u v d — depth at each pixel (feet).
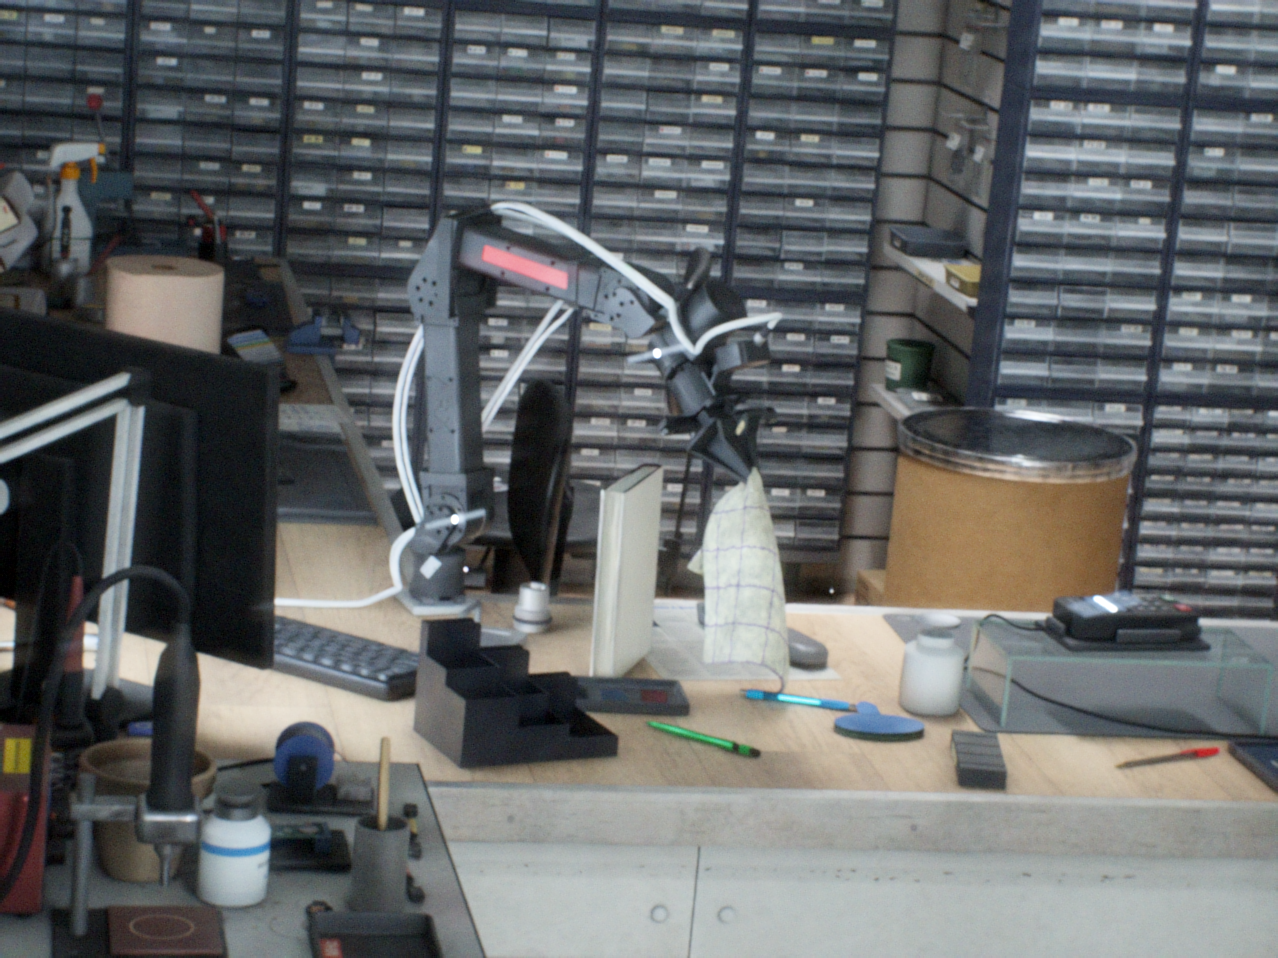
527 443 14.735
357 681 11.355
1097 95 19.508
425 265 12.150
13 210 16.306
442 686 10.801
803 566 23.485
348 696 11.339
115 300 15.158
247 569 10.421
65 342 10.607
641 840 10.663
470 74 21.672
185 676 8.501
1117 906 11.167
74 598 9.325
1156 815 10.982
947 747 11.379
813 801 10.741
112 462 10.530
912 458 18.881
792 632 12.292
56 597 10.692
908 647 11.747
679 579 23.336
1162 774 11.306
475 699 10.847
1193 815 11.008
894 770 11.078
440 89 21.653
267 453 10.273
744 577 11.539
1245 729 11.881
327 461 14.612
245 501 10.362
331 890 9.176
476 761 10.713
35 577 10.725
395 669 11.426
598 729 11.062
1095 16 19.387
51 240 18.308
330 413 15.566
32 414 9.313
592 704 11.390
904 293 23.115
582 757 10.894
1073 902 11.133
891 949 11.052
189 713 8.533
